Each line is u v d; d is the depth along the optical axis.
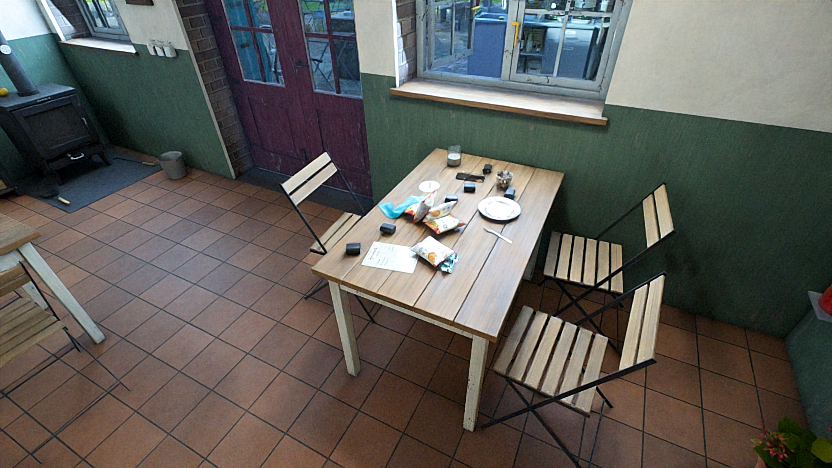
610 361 2.029
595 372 1.481
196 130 3.487
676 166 1.883
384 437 1.746
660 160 1.901
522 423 1.783
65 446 1.743
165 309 2.379
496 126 2.186
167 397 1.920
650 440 1.712
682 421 1.775
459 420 1.800
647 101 1.790
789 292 1.968
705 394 1.875
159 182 3.631
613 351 2.077
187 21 2.908
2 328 1.711
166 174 3.753
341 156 3.231
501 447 1.702
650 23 1.630
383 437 1.746
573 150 2.065
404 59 2.342
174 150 3.834
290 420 1.816
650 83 1.746
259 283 2.541
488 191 1.963
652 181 1.971
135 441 1.754
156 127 3.753
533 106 2.044
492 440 1.726
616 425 1.767
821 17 1.402
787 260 1.891
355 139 3.061
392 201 1.908
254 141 3.617
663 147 1.863
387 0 2.074
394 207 1.865
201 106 3.268
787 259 1.888
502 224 1.739
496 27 5.236
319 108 3.042
